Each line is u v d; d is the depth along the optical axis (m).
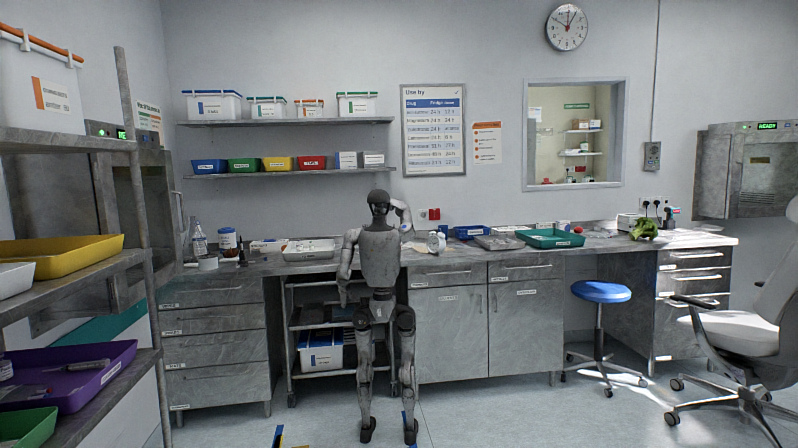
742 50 3.053
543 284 2.454
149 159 1.738
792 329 1.858
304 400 2.555
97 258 1.063
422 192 2.902
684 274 2.560
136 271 1.956
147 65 2.327
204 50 2.607
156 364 1.289
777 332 2.067
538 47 2.866
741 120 3.127
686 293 2.579
